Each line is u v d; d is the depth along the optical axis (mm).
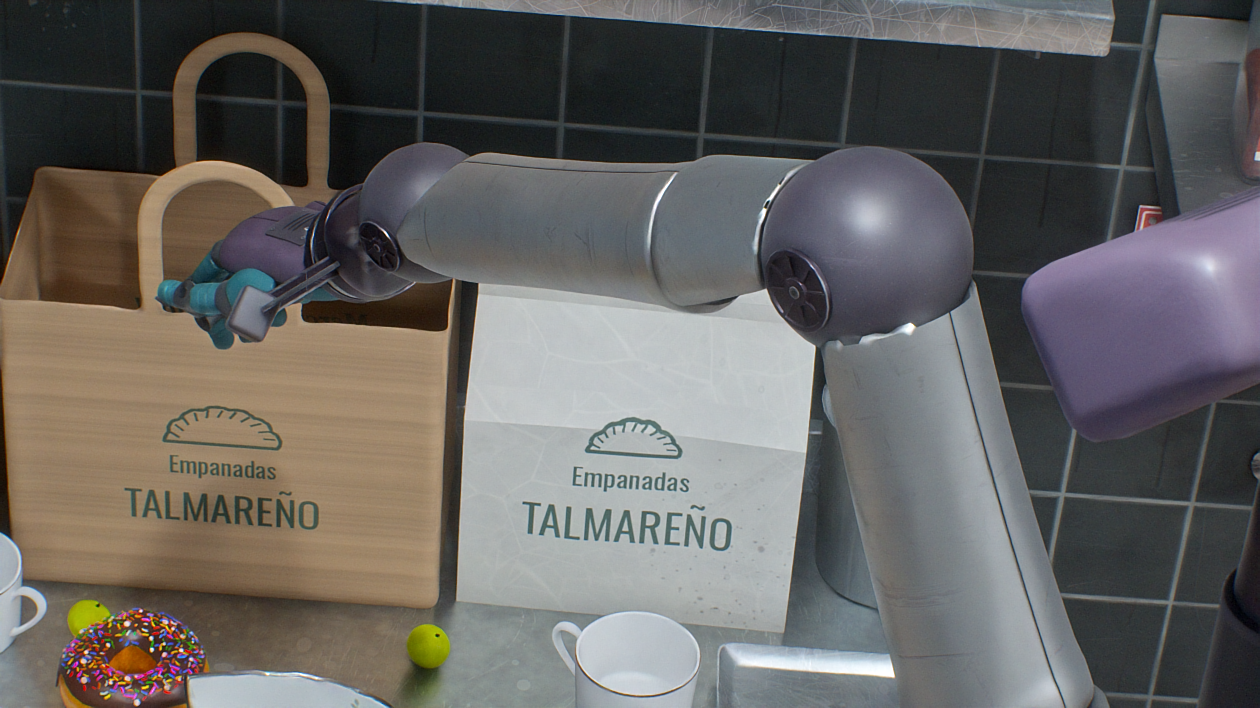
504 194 1731
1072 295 1197
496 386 2335
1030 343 2491
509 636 2405
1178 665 2678
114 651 2307
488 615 2422
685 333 2348
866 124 2380
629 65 2357
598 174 1689
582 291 1714
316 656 2374
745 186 1587
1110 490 2573
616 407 2332
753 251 1567
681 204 1612
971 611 1571
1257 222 1175
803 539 2515
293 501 2366
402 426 2323
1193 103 2292
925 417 1545
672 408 2333
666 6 1991
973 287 1562
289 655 2373
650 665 2368
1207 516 2585
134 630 2319
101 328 2279
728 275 1584
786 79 2360
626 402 2333
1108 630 2658
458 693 2354
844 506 2414
